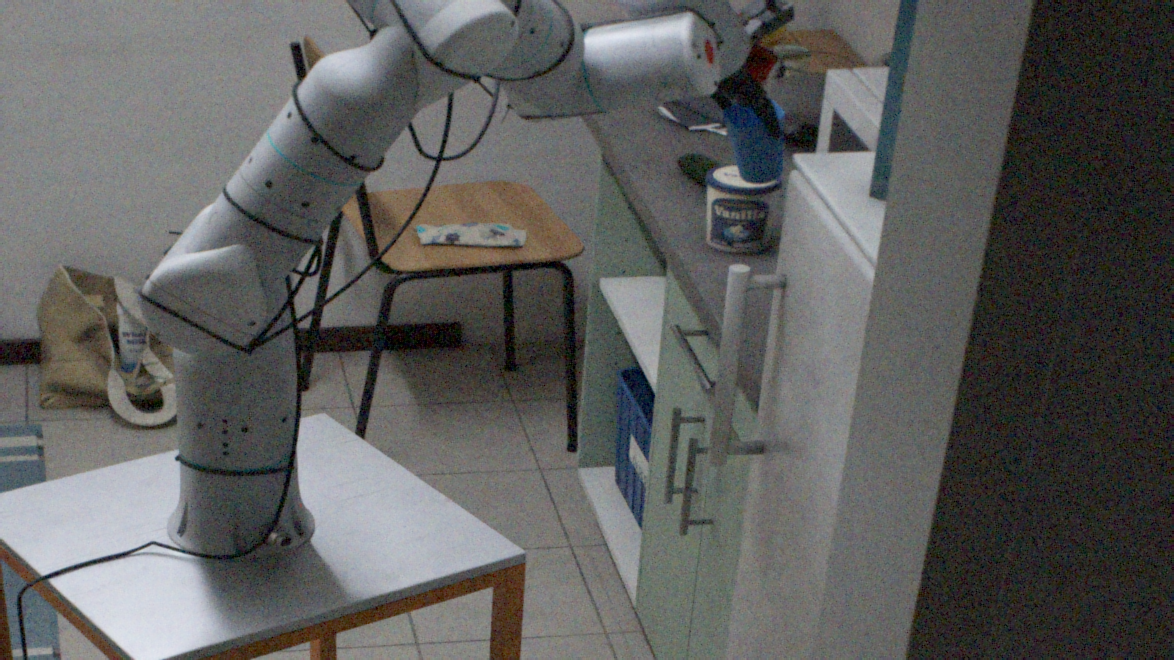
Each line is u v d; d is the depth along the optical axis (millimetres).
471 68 2129
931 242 1280
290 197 2204
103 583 2497
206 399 2434
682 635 3357
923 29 1265
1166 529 1368
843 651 1501
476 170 4481
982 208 1202
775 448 2617
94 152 4341
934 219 1273
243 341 2307
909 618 1368
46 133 4303
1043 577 1379
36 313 4428
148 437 4351
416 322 4683
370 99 2130
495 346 4730
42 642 3729
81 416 4417
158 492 2671
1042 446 1315
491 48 2118
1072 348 1274
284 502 2514
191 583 2502
